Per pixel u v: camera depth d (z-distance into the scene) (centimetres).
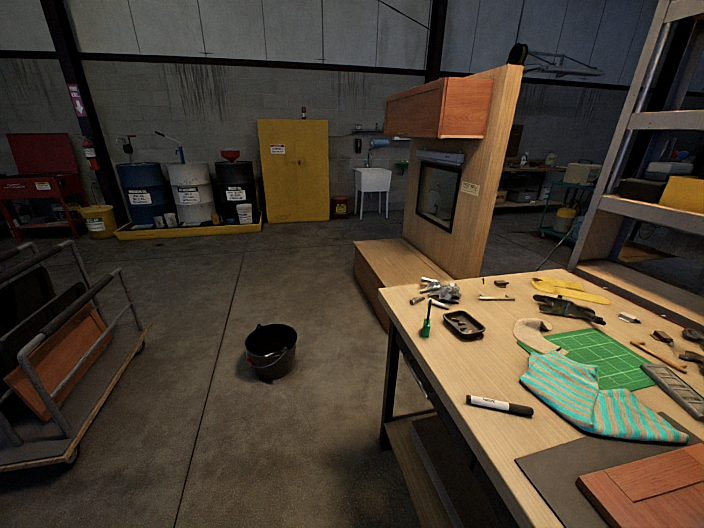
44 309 140.7
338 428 152.1
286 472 131.7
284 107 470.6
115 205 452.1
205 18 416.1
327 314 249.2
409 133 209.7
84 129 403.9
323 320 241.1
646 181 103.2
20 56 374.5
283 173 467.6
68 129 418.9
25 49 385.3
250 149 485.0
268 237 433.2
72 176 419.3
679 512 43.1
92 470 130.6
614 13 538.4
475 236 197.3
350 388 176.5
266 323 236.5
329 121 494.3
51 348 142.0
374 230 469.2
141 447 141.1
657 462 49.7
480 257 205.9
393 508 119.0
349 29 458.1
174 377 182.7
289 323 236.8
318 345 212.4
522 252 386.2
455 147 209.3
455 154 200.7
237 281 305.0
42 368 135.6
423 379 89.8
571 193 672.0
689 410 61.1
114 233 408.0
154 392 171.8
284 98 465.3
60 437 126.2
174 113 440.6
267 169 459.7
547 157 595.5
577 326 90.4
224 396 170.0
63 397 142.1
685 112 87.6
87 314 165.7
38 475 127.8
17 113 398.1
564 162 632.7
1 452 119.2
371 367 192.7
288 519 115.2
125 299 268.2
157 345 210.3
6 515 113.5
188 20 411.6
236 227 443.6
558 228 423.8
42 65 383.7
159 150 456.2
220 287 291.1
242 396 170.2
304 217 505.4
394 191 573.0
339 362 196.7
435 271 236.9
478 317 94.8
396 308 99.4
